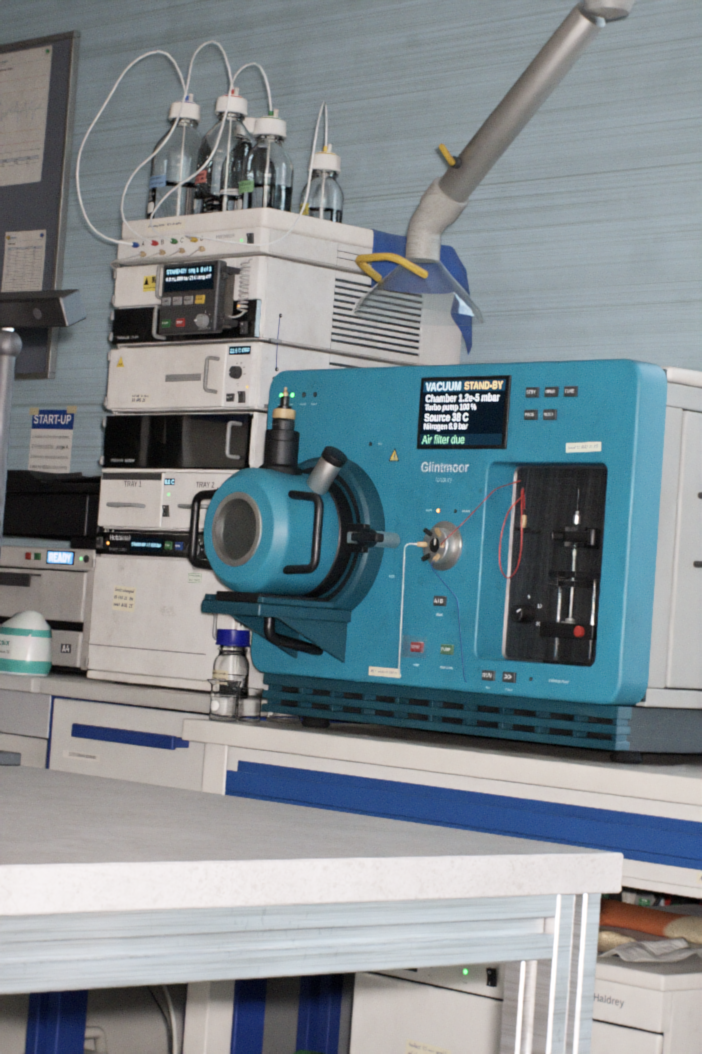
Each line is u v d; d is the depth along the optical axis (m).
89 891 1.506
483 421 3.466
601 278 4.394
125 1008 4.826
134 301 4.239
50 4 5.618
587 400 3.340
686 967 3.274
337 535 3.572
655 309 4.301
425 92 4.742
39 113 5.593
